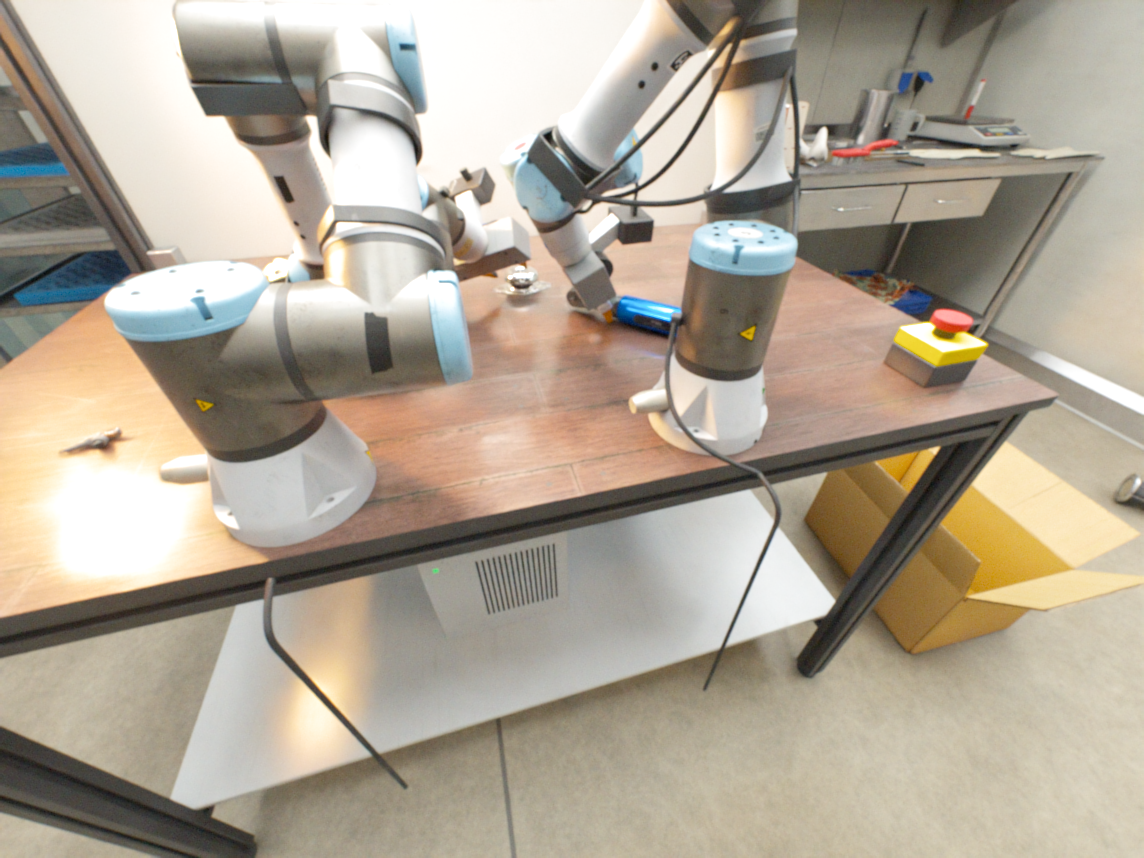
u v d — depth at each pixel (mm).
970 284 2292
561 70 880
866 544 1214
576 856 842
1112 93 1706
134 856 839
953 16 1950
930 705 1043
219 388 302
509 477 441
